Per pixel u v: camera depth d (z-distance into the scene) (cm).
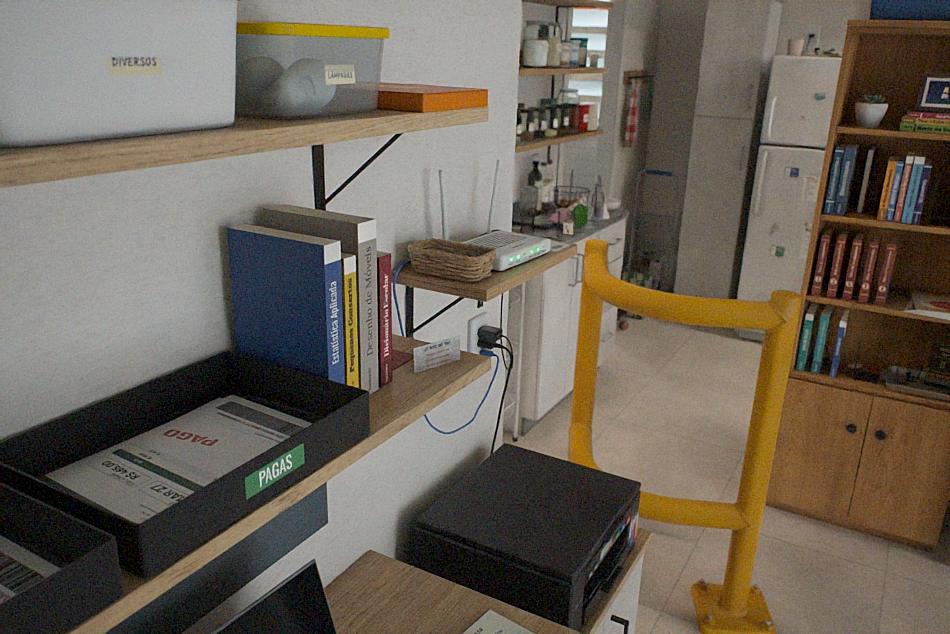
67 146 61.2
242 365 108.9
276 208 109.7
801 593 262.3
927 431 268.6
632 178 535.2
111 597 69.2
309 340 102.7
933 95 251.9
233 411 104.4
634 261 528.2
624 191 525.8
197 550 77.0
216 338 109.2
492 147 167.9
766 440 226.0
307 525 134.1
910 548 288.2
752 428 227.7
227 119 76.0
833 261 273.5
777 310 214.0
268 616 108.2
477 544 152.1
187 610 112.8
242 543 120.4
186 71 70.5
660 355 462.1
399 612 138.1
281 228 108.8
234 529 81.0
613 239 398.0
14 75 57.5
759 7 453.9
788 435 292.7
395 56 132.4
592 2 359.2
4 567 72.6
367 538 153.9
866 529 295.3
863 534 295.7
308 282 99.9
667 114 537.1
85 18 61.1
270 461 84.4
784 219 455.1
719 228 500.5
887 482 279.9
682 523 238.1
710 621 240.7
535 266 149.8
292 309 102.6
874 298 277.7
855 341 298.7
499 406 196.6
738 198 489.5
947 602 260.3
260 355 108.1
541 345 342.1
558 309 350.7
